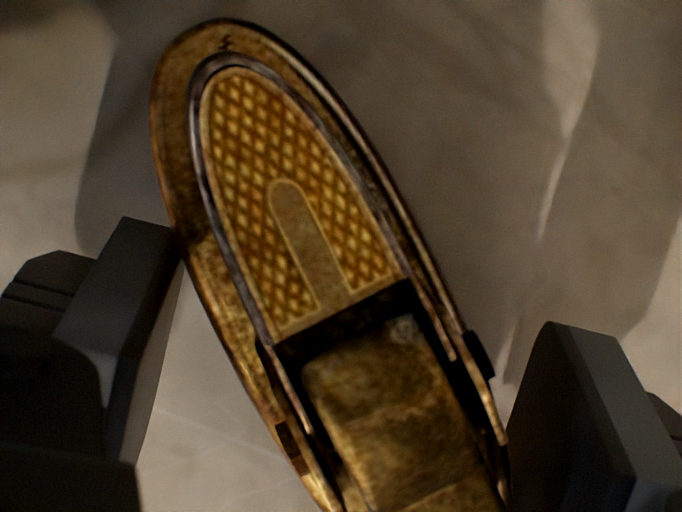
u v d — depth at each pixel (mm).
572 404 111
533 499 115
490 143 140
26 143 134
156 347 110
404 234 116
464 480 104
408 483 101
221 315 114
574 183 142
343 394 99
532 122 141
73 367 85
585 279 144
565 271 143
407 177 140
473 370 101
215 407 140
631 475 94
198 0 134
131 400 92
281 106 96
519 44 139
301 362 101
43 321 104
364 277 100
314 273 99
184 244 113
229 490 142
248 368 115
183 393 140
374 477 100
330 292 99
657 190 143
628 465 96
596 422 103
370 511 103
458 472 103
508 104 140
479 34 139
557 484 109
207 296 114
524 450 123
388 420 99
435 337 103
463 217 141
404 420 99
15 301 106
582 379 112
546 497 111
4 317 102
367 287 100
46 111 133
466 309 142
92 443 75
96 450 75
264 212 98
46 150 134
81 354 87
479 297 142
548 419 117
